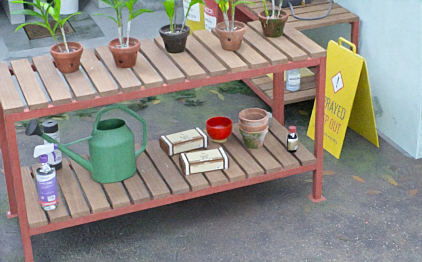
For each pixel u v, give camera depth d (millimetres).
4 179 3764
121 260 3174
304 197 3543
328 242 3238
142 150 3382
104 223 3410
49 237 3330
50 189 3090
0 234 3360
